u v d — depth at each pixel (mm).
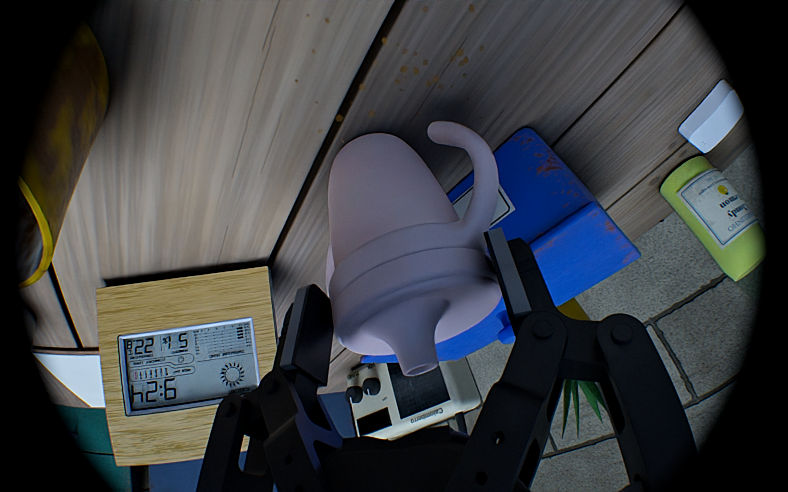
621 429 76
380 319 124
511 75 174
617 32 165
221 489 89
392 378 470
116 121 136
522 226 189
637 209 350
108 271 211
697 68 199
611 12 155
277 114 159
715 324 590
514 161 202
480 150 130
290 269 266
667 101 221
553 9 148
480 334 285
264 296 236
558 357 79
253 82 143
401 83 163
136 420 197
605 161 262
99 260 200
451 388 411
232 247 227
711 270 613
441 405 410
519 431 67
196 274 240
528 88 184
